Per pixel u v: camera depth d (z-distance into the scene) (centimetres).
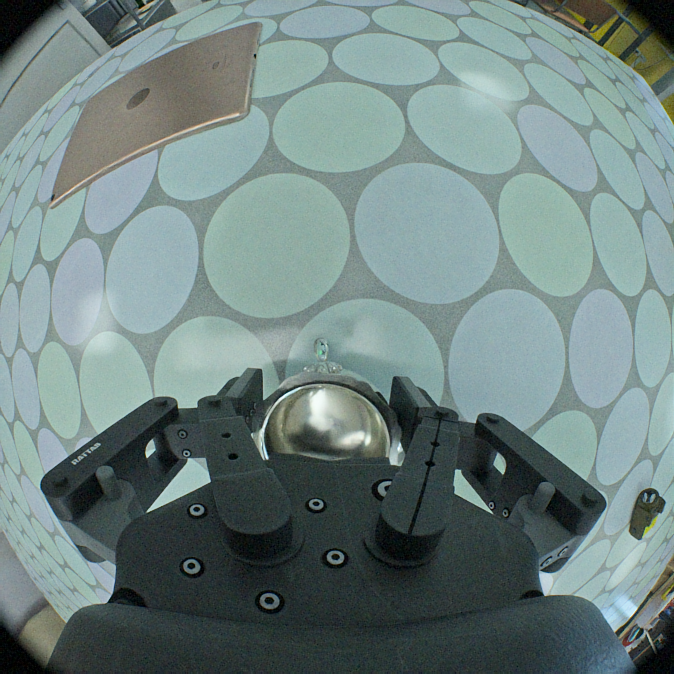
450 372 15.0
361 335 15.1
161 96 14.5
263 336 15.3
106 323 15.7
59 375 16.0
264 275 15.2
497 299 14.8
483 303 14.9
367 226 15.0
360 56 14.6
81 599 17.7
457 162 14.7
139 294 15.5
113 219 15.5
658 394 14.4
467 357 15.0
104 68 15.3
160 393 15.6
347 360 15.2
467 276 14.9
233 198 15.2
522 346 14.9
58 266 15.8
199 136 15.1
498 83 14.2
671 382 14.2
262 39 14.7
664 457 14.4
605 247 14.4
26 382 16.3
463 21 13.9
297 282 15.2
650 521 11.2
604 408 14.7
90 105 14.8
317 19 14.5
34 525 17.4
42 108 15.8
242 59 14.2
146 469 6.3
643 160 13.6
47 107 15.8
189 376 15.5
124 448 5.5
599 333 14.6
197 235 15.3
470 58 14.2
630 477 14.6
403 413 11.5
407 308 15.0
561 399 14.8
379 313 15.1
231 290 15.3
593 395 14.7
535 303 14.8
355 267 15.1
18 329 16.2
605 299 14.5
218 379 15.5
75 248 15.7
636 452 14.6
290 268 15.2
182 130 14.6
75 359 15.9
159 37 14.9
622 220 14.2
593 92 13.6
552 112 14.1
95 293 15.7
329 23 14.5
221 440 6.0
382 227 15.0
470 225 14.8
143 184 15.3
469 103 14.5
